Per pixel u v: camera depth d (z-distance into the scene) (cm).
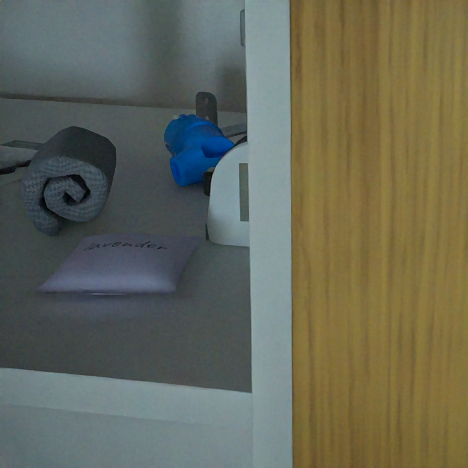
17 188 75.0
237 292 56.0
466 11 35.7
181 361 47.9
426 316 39.2
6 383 47.5
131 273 53.9
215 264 60.1
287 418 44.1
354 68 37.1
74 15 105.0
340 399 41.1
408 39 36.4
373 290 39.4
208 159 74.6
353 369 40.6
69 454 120.4
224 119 97.5
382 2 36.3
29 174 63.3
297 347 40.8
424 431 40.6
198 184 76.2
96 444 119.2
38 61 107.3
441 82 36.6
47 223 64.0
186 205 71.2
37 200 63.6
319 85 37.6
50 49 106.6
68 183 63.7
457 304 38.8
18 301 54.8
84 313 53.3
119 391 46.4
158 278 53.8
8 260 60.7
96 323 52.1
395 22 36.3
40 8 105.6
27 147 86.2
